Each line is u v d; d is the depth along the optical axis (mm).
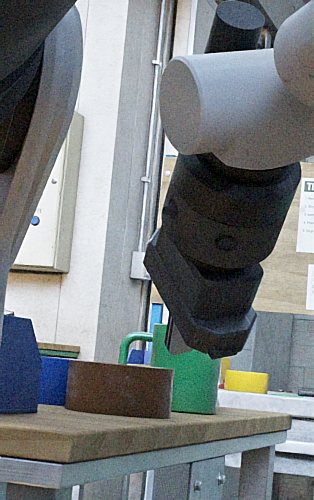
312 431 2742
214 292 878
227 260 858
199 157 832
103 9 4292
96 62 4276
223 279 878
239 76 773
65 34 487
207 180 823
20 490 859
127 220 4401
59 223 4100
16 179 498
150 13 4513
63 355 4020
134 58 4367
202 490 1222
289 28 716
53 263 4075
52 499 851
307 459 2738
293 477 7554
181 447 1125
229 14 822
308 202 3383
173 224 865
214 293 879
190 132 779
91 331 4161
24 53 390
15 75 428
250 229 839
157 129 4664
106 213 4196
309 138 810
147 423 1039
